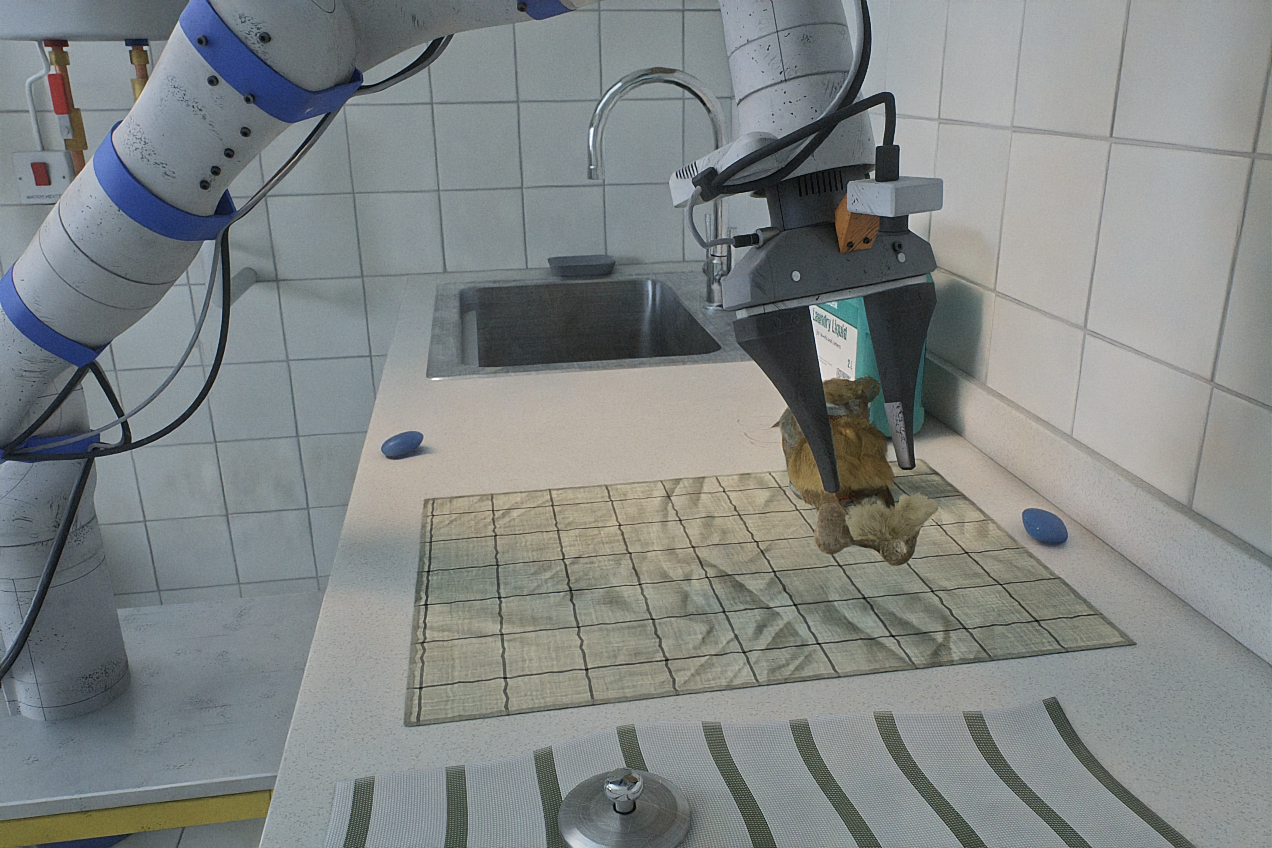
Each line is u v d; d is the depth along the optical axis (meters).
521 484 0.935
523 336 1.817
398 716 0.603
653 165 1.912
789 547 0.803
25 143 1.720
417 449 1.024
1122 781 0.540
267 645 1.008
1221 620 0.680
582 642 0.675
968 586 0.739
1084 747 0.565
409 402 1.168
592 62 1.833
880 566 0.771
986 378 1.012
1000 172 0.955
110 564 1.985
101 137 1.737
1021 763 0.553
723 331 1.449
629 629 0.689
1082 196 0.829
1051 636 0.674
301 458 1.983
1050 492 0.877
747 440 1.036
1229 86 0.661
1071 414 0.866
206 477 1.961
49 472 0.865
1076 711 0.598
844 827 0.509
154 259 0.703
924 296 0.605
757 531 0.832
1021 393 0.944
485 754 0.568
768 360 0.560
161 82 0.626
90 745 0.862
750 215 1.823
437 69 1.793
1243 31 0.646
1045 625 0.688
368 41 0.670
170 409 1.907
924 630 0.684
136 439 1.914
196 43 0.605
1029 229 0.911
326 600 0.735
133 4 1.376
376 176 1.834
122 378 1.874
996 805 0.522
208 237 0.712
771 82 0.553
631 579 0.757
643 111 1.877
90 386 1.869
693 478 0.940
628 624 0.695
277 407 1.940
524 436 1.056
